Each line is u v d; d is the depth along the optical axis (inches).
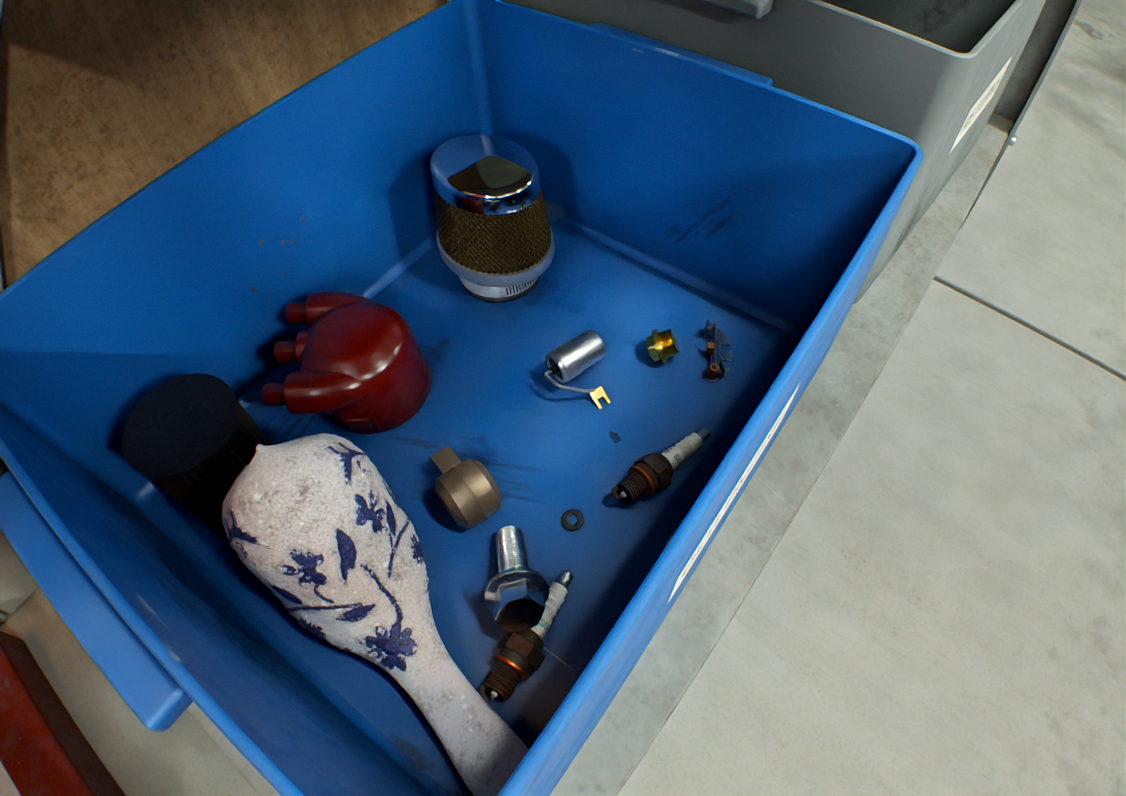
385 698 11.71
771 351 16.25
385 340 13.81
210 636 8.68
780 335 16.55
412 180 16.82
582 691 6.21
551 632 12.40
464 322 16.92
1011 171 28.57
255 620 12.49
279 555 10.00
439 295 17.49
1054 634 16.66
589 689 6.25
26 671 15.31
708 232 16.09
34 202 12.72
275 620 12.53
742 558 13.39
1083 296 23.98
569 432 14.96
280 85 16.44
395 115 15.16
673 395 15.52
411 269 18.07
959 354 22.31
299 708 9.09
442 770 11.01
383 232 16.89
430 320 16.98
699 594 12.98
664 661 12.25
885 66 12.13
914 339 22.71
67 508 8.06
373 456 14.66
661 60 13.32
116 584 6.96
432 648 11.24
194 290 12.86
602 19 16.04
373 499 10.92
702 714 15.90
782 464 14.64
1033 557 17.98
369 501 10.84
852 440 20.37
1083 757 14.75
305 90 12.70
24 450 8.67
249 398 15.56
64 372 11.14
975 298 24.08
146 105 13.78
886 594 17.53
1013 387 21.48
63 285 10.38
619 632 6.53
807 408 15.50
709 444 14.74
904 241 18.85
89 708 15.76
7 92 11.00
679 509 13.83
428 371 15.66
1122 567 17.65
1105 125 31.41
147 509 13.87
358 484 10.72
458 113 16.98
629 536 13.50
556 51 14.80
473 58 16.31
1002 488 19.29
